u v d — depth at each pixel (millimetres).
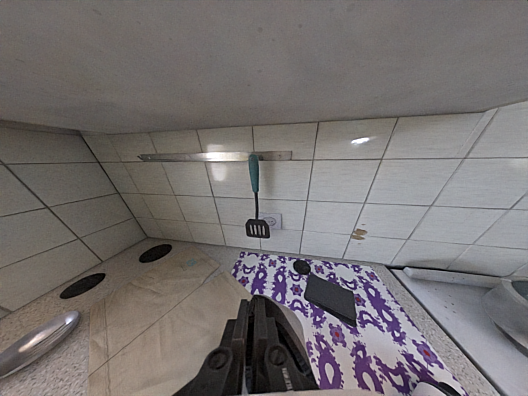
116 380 195
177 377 196
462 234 315
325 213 352
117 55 89
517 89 142
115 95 143
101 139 361
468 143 233
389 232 346
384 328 250
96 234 407
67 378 198
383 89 138
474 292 320
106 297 314
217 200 395
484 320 266
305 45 83
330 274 368
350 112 207
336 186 311
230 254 452
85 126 270
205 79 117
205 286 338
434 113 217
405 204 304
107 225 431
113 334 247
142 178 404
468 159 244
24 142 288
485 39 80
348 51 88
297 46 84
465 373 198
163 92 138
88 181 384
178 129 307
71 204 356
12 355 217
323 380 193
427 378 193
